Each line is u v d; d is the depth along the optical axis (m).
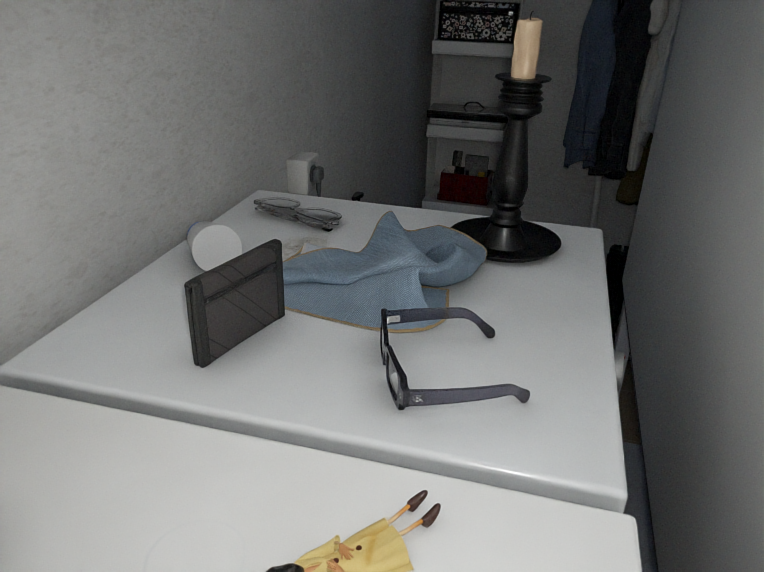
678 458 0.936
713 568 0.719
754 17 0.888
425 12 2.478
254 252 0.667
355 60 1.731
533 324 0.736
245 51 1.131
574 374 0.647
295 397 0.601
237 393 0.604
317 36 1.446
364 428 0.563
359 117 1.838
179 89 0.952
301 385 0.618
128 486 0.495
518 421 0.578
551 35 2.586
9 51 0.655
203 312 0.619
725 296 0.821
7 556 0.436
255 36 1.160
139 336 0.690
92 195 0.802
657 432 1.098
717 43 1.089
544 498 0.495
